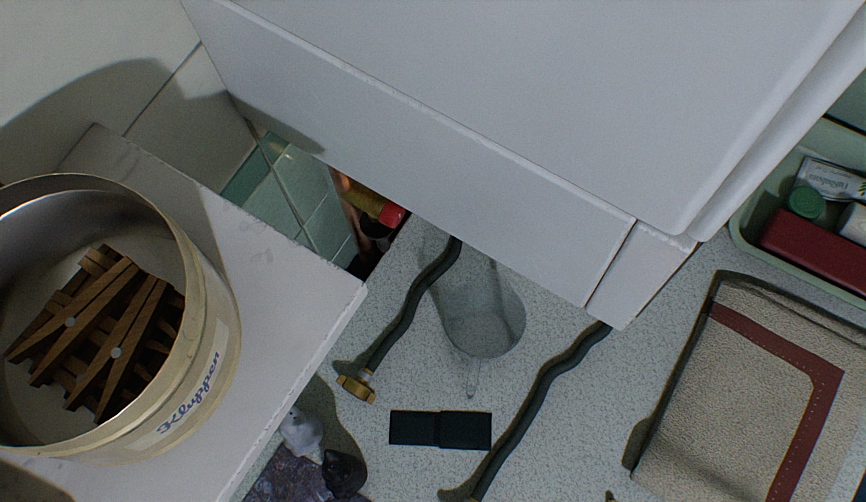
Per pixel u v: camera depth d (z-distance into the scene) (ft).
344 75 1.407
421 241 3.357
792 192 3.288
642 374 3.140
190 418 1.254
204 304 1.161
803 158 3.423
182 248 1.135
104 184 1.194
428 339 3.215
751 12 0.748
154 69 1.598
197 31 1.635
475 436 3.071
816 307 3.209
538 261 1.670
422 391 3.145
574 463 3.035
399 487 3.025
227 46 1.612
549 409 3.106
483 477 2.979
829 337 3.091
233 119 1.979
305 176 2.570
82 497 1.283
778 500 2.894
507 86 1.120
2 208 1.202
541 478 3.020
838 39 0.740
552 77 1.035
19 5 1.224
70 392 1.266
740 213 3.181
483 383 3.148
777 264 3.105
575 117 1.089
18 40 1.257
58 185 1.205
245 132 2.068
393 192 1.820
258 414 1.319
